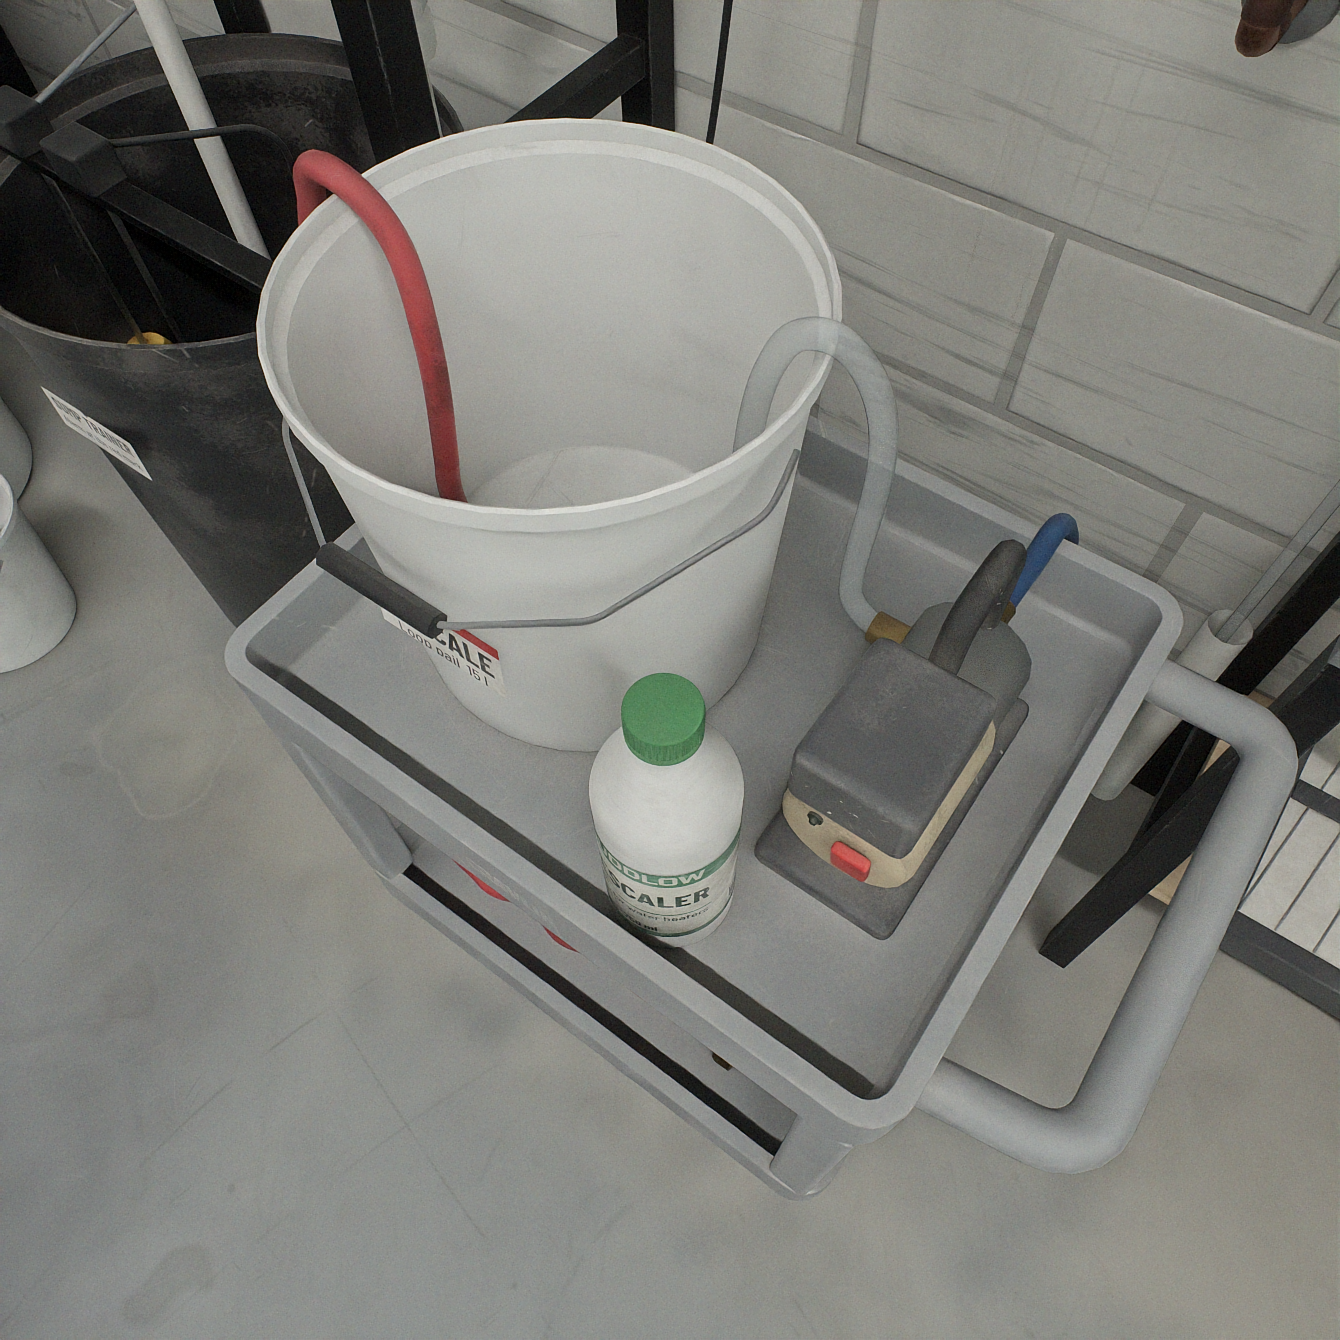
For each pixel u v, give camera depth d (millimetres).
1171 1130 1058
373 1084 1089
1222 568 999
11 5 1609
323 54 1113
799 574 797
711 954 647
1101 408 950
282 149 976
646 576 533
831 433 796
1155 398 910
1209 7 687
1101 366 919
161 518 1138
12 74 1071
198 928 1177
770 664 756
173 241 921
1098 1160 542
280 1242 1016
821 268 562
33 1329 985
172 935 1173
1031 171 832
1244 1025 1110
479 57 1102
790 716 733
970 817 692
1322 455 858
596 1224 1020
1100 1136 542
